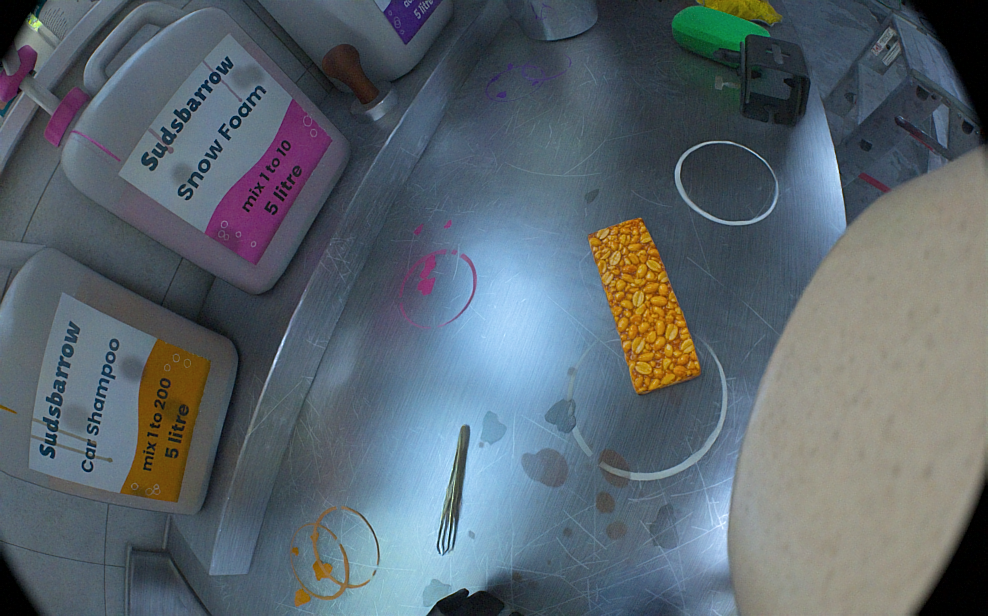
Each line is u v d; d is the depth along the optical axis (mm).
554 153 332
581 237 289
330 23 324
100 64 158
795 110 225
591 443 231
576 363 255
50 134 141
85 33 157
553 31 388
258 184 284
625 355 231
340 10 307
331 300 344
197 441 269
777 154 243
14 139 133
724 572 163
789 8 1316
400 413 293
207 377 280
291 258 338
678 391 221
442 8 407
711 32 273
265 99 262
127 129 174
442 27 418
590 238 270
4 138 121
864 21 1044
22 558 137
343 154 352
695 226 255
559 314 273
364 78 356
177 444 251
